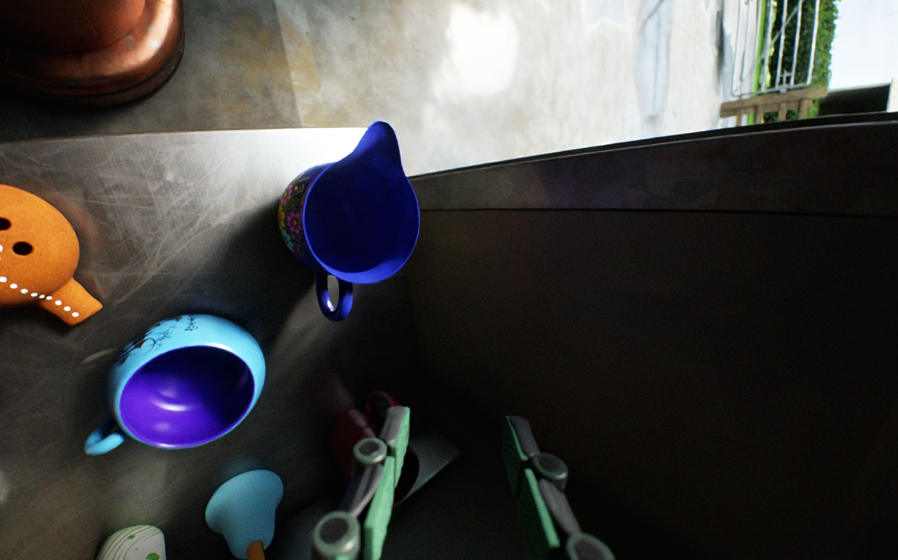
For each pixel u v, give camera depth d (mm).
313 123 1087
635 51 2559
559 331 328
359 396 387
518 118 1762
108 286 222
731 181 182
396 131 1297
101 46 595
